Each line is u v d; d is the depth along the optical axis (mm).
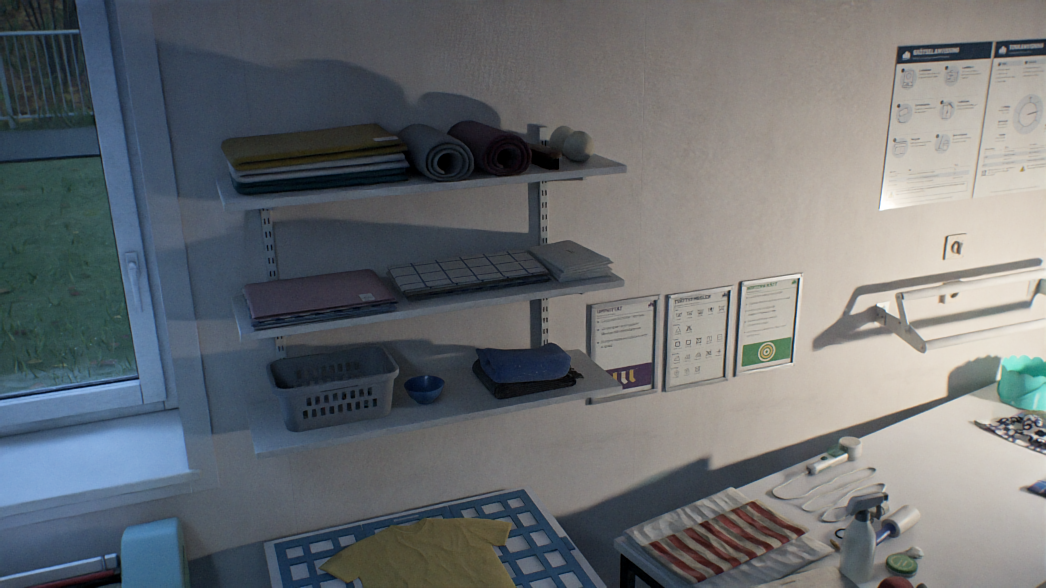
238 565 2353
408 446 2427
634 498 2763
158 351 2448
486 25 2159
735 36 2409
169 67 1940
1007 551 2232
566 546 2279
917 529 2328
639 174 2430
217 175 2042
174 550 2000
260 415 2151
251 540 2345
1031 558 2203
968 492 2490
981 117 2798
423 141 1966
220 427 2223
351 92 2093
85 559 2201
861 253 2794
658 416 2701
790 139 2572
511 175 2000
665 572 2166
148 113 1940
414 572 2181
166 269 2050
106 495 2146
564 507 2677
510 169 1999
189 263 2078
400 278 2118
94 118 2254
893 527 2276
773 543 2223
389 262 2251
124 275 2357
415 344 2344
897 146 2714
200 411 2178
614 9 2263
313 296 2013
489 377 2245
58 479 2179
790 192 2627
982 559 2203
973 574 2148
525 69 2227
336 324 1955
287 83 2036
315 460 2341
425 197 2234
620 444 2682
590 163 2123
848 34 2535
